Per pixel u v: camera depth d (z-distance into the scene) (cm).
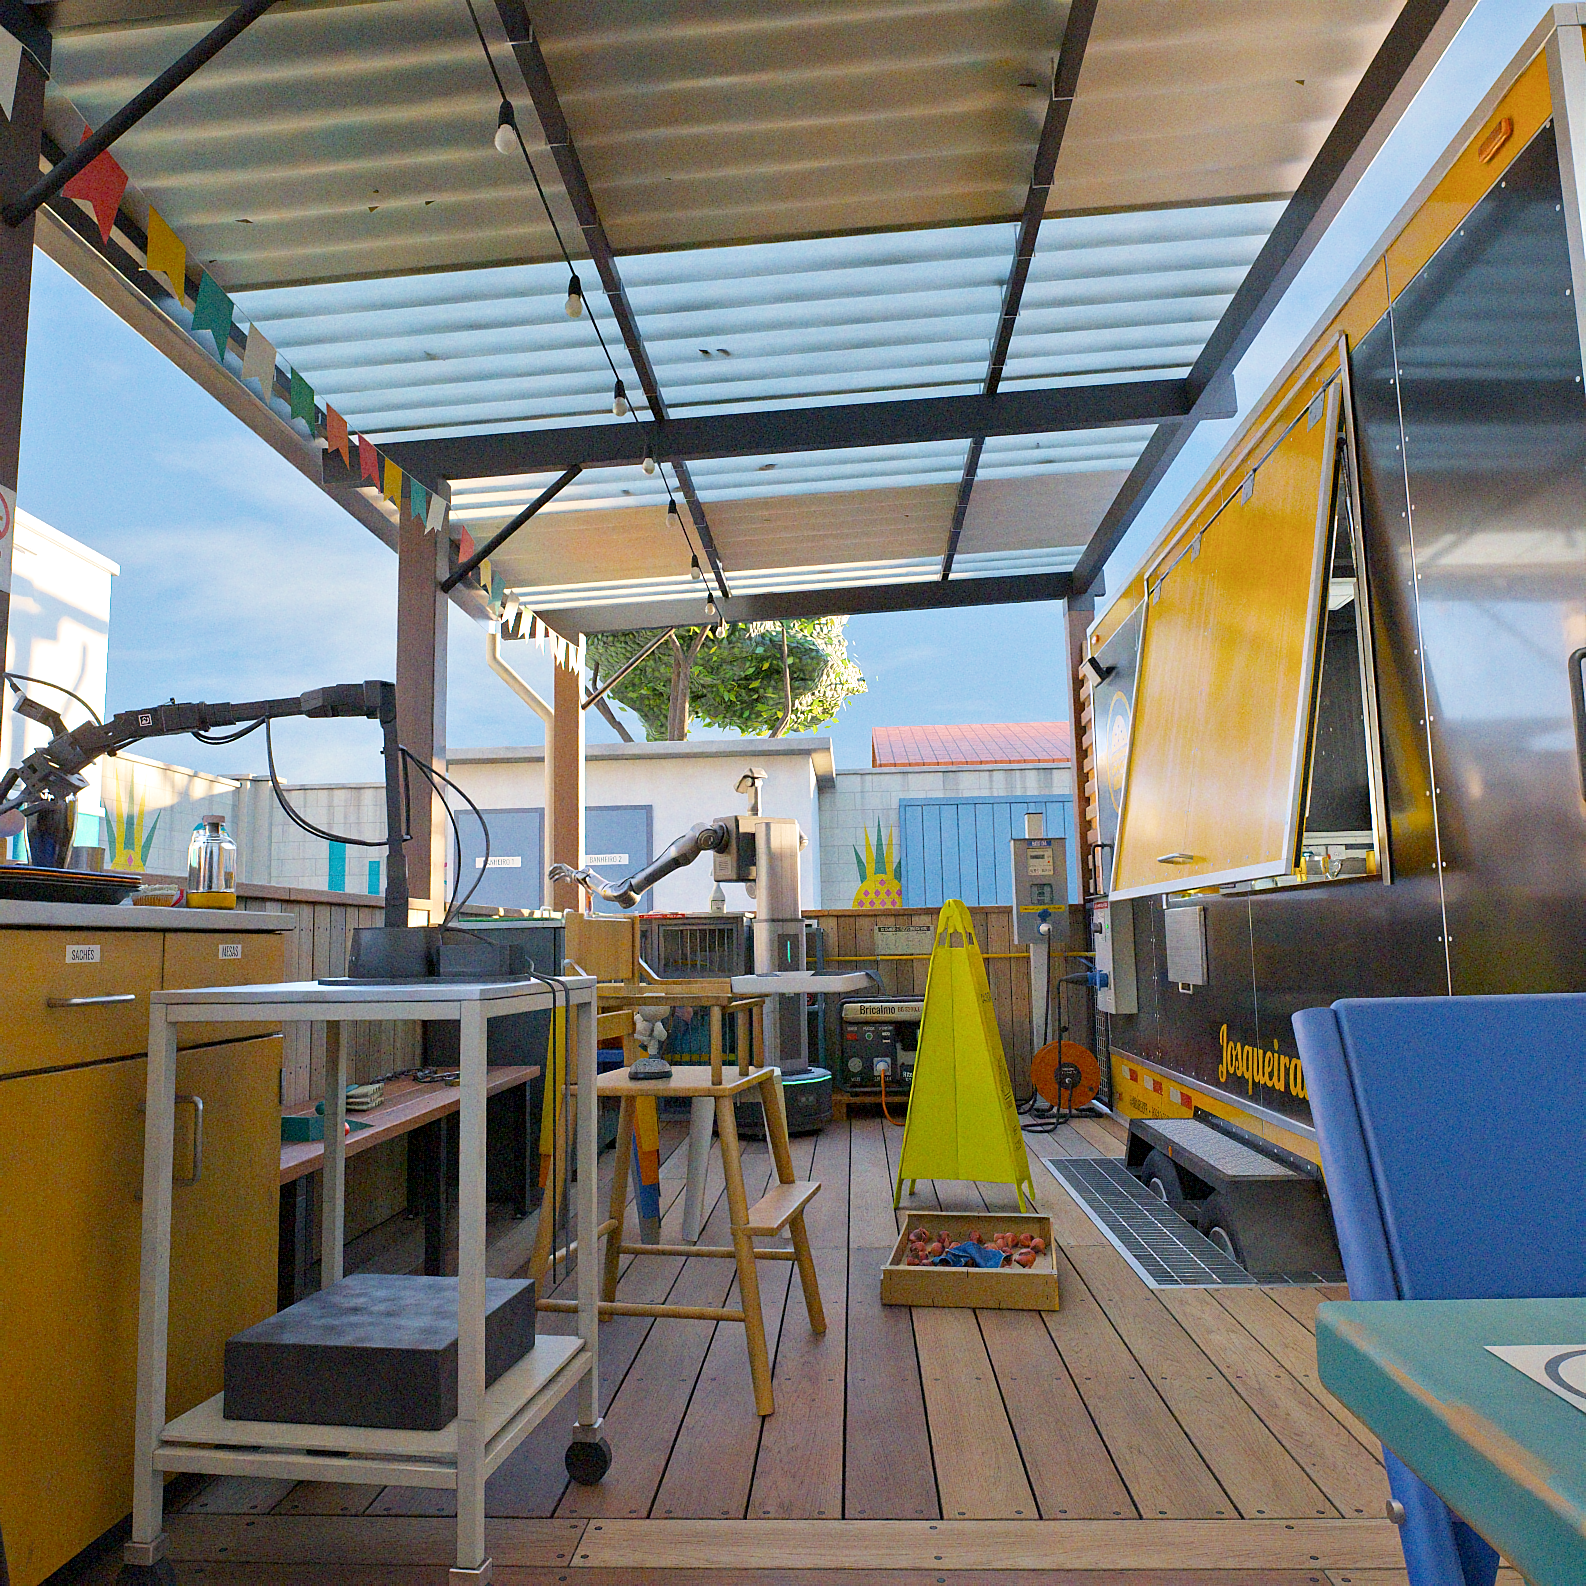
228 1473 149.9
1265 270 342.4
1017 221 335.7
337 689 175.9
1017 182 318.3
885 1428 205.6
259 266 339.4
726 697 1655.0
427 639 424.7
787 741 1084.5
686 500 514.0
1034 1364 235.0
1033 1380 226.5
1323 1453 191.0
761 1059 259.7
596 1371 189.1
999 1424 206.1
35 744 525.3
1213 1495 177.8
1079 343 411.6
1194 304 391.9
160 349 363.2
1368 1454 190.1
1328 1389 29.3
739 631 1571.9
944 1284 273.3
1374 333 267.1
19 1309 141.8
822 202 322.5
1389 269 258.6
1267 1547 162.0
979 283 367.0
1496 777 221.8
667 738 1754.0
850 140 300.3
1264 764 301.3
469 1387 146.1
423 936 175.3
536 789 1122.4
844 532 593.2
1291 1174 320.4
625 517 550.8
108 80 261.4
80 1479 151.7
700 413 449.9
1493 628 221.4
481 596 636.6
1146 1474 185.5
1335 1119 58.7
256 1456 150.2
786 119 288.4
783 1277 300.4
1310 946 315.5
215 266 338.8
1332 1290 278.3
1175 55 278.4
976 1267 297.2
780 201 320.7
